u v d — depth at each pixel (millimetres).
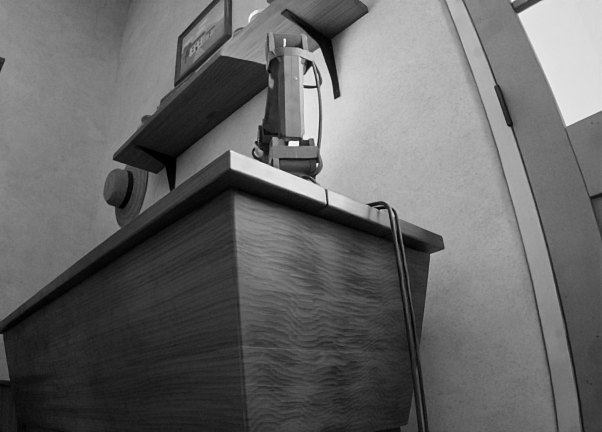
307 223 631
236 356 526
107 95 2859
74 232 2411
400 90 1112
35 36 2598
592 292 688
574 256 727
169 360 629
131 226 681
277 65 909
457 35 1028
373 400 674
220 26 1914
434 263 935
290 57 898
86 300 852
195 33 2094
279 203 606
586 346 673
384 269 739
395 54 1150
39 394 1095
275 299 571
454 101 986
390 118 1116
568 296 719
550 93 822
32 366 1138
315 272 627
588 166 740
